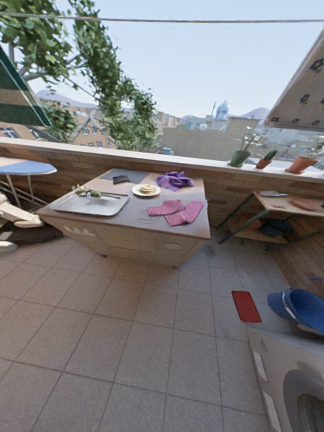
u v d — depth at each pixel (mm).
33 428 518
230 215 1281
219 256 1267
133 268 1098
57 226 584
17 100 398
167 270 1107
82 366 653
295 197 948
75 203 553
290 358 536
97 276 1021
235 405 596
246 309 912
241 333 806
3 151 1034
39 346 697
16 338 715
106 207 547
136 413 561
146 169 979
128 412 562
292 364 525
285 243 1148
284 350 566
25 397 572
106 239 658
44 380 611
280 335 738
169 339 759
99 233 609
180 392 613
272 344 623
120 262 1133
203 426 549
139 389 611
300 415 450
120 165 980
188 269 1129
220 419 565
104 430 526
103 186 707
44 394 581
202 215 557
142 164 942
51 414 544
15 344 696
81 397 582
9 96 391
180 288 996
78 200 573
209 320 847
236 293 994
